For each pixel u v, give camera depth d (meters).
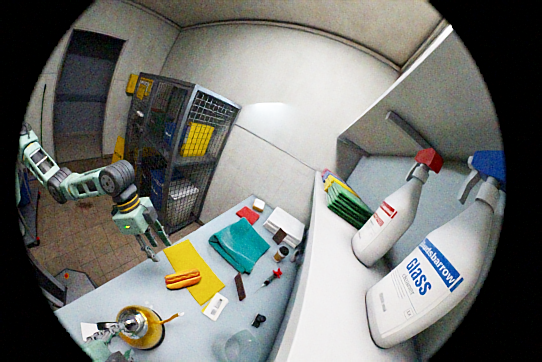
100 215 0.955
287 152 1.155
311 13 0.613
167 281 0.365
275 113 1.131
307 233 1.145
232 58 1.164
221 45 1.175
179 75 1.502
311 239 0.210
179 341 0.223
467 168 0.093
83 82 0.952
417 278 0.067
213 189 1.559
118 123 1.555
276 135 1.167
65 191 0.151
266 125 1.184
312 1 0.477
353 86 0.829
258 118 1.199
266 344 0.320
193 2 0.697
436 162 0.119
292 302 0.511
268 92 1.113
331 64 0.848
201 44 1.272
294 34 0.879
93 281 0.426
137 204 0.257
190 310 0.343
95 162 1.380
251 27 0.998
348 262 0.181
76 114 1.151
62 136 1.002
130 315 0.151
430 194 0.198
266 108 1.152
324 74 0.896
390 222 0.168
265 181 1.286
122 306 0.209
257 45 1.035
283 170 1.201
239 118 1.271
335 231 0.262
